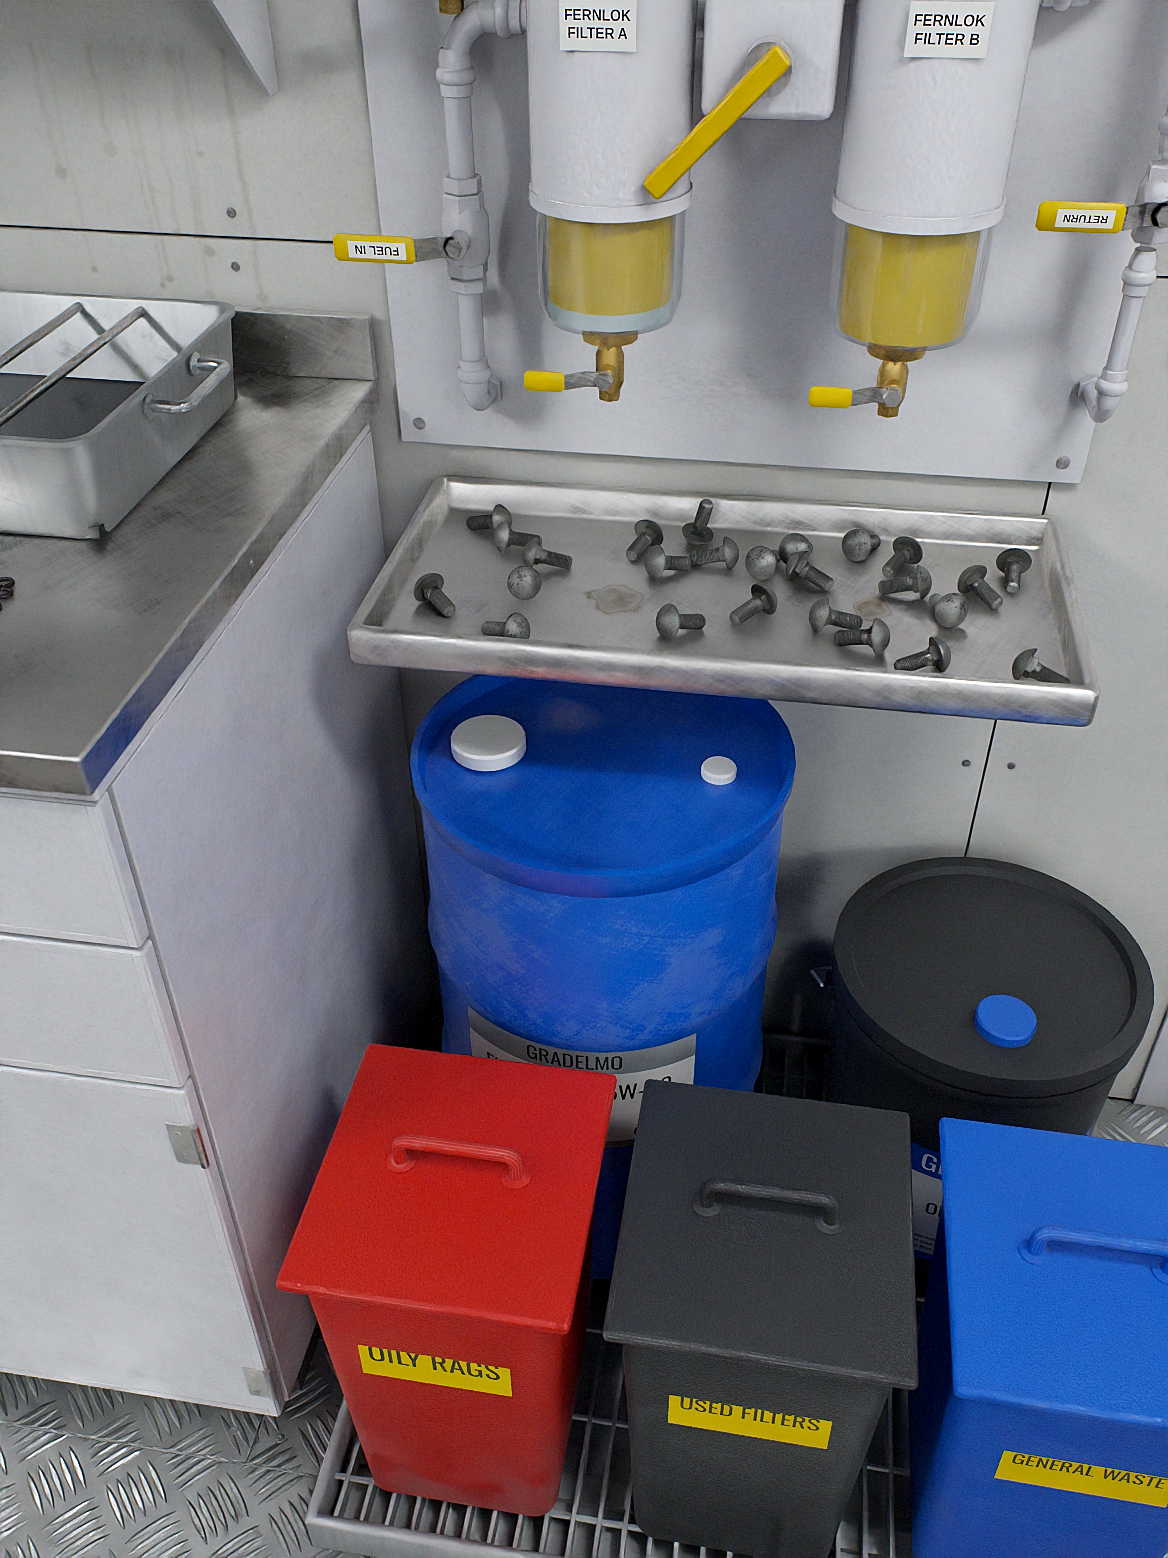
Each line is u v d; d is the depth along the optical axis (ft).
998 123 2.922
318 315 4.139
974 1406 3.370
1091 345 3.814
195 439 3.831
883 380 3.411
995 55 2.822
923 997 4.407
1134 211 3.223
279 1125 4.138
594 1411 4.618
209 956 3.474
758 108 3.014
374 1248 3.570
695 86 3.578
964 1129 3.863
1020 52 2.859
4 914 3.106
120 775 2.904
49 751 2.681
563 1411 4.045
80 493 3.293
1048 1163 3.770
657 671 3.572
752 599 3.856
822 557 4.179
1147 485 4.079
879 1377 3.286
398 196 3.884
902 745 4.810
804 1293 3.458
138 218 4.099
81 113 3.937
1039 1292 3.458
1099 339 3.801
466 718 4.412
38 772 2.699
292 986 4.129
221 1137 3.680
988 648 3.750
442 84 3.502
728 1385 3.497
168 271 4.184
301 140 3.876
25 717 2.776
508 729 4.246
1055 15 3.349
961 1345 3.345
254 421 3.991
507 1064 4.064
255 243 4.083
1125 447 4.019
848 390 3.344
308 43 3.716
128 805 2.953
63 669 2.920
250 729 3.596
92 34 3.799
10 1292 4.237
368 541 4.441
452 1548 4.172
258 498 3.582
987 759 4.804
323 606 4.070
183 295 4.224
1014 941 4.611
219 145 3.925
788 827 5.131
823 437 4.111
